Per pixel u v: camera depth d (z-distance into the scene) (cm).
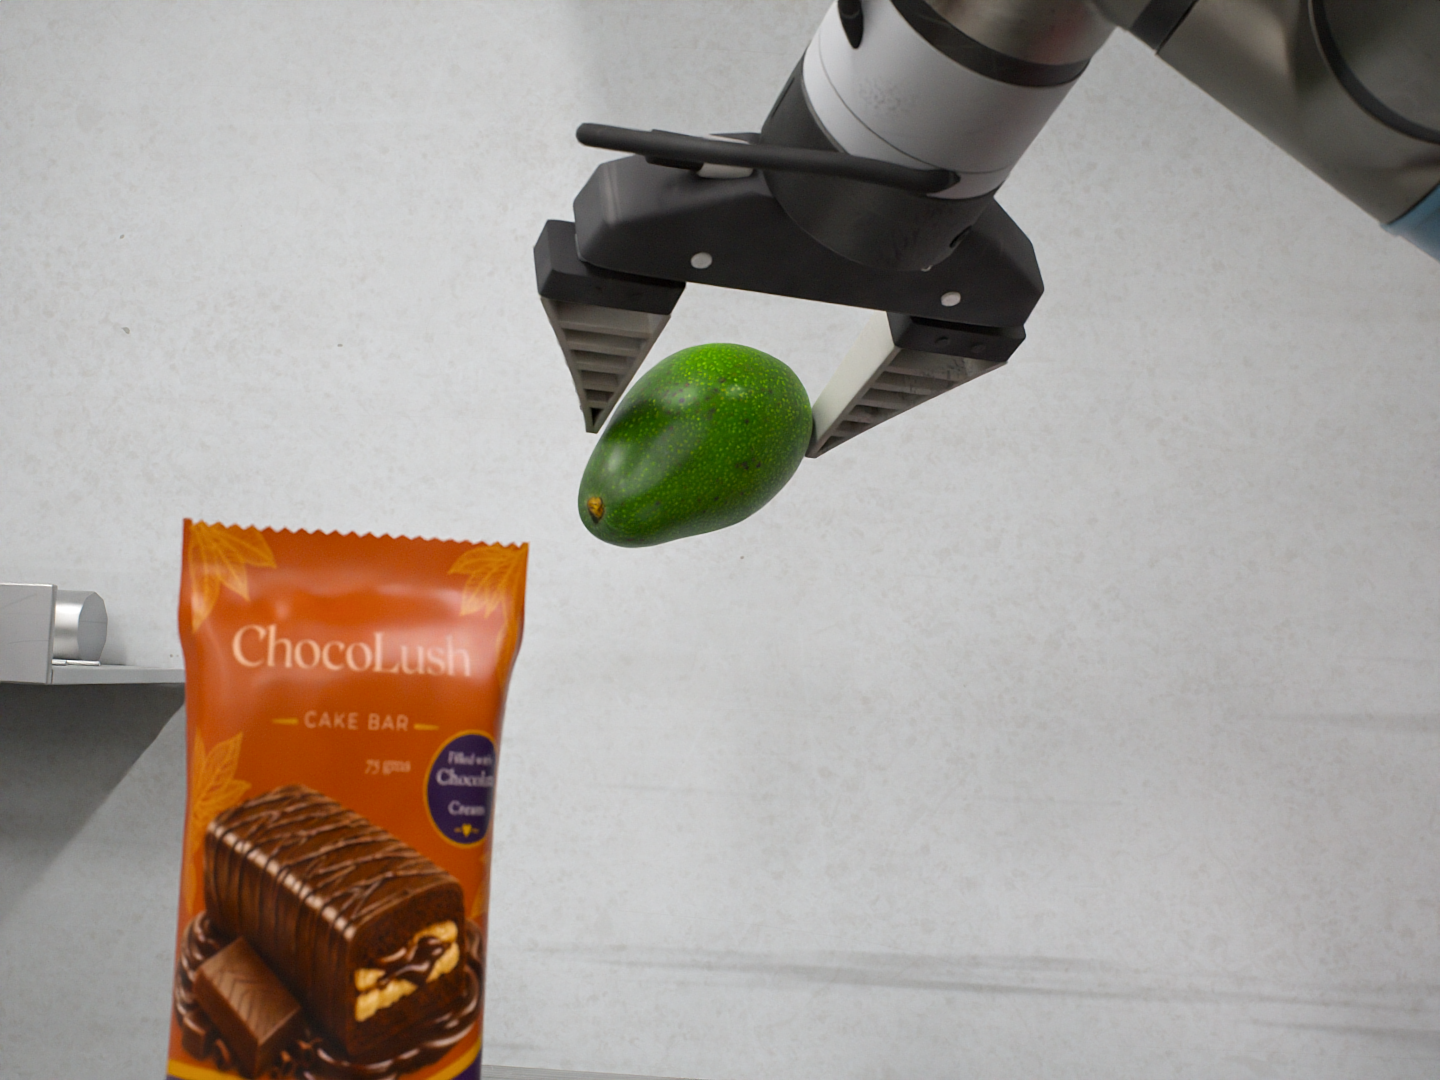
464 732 42.0
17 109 86.7
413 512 83.7
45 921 83.8
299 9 85.9
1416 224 42.8
